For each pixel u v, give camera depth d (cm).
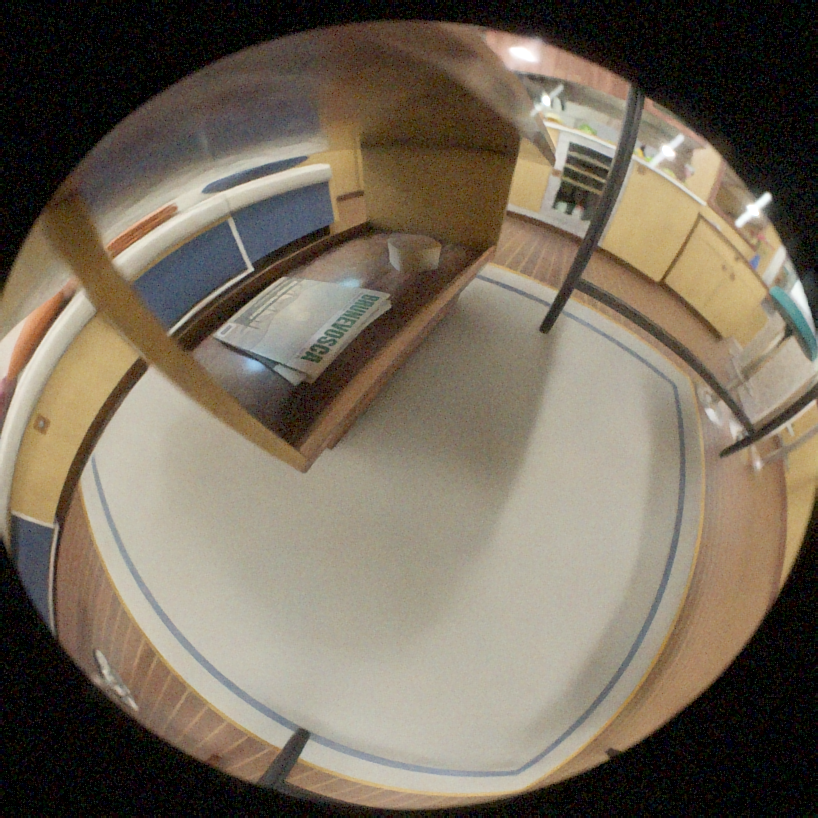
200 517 36.0
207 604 26.9
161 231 34.2
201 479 39.9
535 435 45.2
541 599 29.5
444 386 50.8
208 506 37.3
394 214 53.2
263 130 5.2
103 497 33.5
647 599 24.1
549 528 36.1
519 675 21.4
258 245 72.3
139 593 23.2
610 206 22.7
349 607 30.3
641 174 39.6
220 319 39.3
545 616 27.7
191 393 9.8
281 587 31.2
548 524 36.5
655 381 53.7
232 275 74.5
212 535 34.5
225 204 46.6
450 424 46.5
